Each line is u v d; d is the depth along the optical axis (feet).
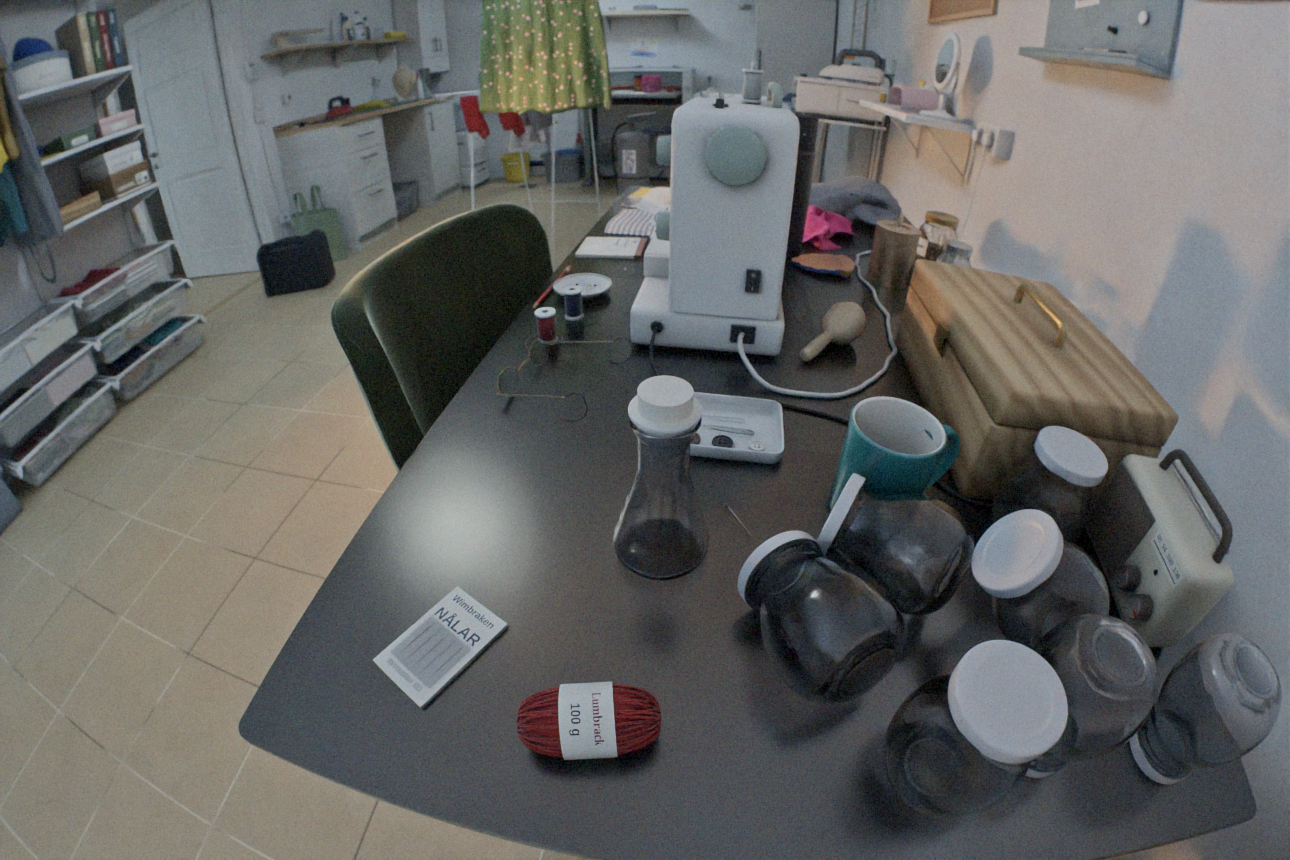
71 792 2.196
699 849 0.828
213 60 7.383
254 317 8.394
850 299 2.692
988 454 1.412
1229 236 1.466
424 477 1.621
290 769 2.801
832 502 1.478
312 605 1.229
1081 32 2.253
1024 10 2.925
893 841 0.807
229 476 5.055
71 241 5.377
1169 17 1.468
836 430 1.806
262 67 8.339
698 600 1.279
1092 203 2.544
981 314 1.652
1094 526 1.312
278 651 3.500
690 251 1.940
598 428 1.815
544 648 1.173
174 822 2.308
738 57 13.182
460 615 1.220
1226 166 1.405
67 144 4.184
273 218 9.932
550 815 0.878
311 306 8.577
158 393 6.478
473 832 2.644
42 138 4.329
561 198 13.691
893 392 1.997
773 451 1.709
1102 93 2.245
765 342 2.119
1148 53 1.710
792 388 2.010
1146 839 0.674
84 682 2.929
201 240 10.044
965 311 1.663
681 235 1.908
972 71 4.071
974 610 1.213
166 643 3.397
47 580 3.652
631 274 2.907
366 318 1.723
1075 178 2.697
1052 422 1.304
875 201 3.745
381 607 1.240
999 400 1.326
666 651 1.170
